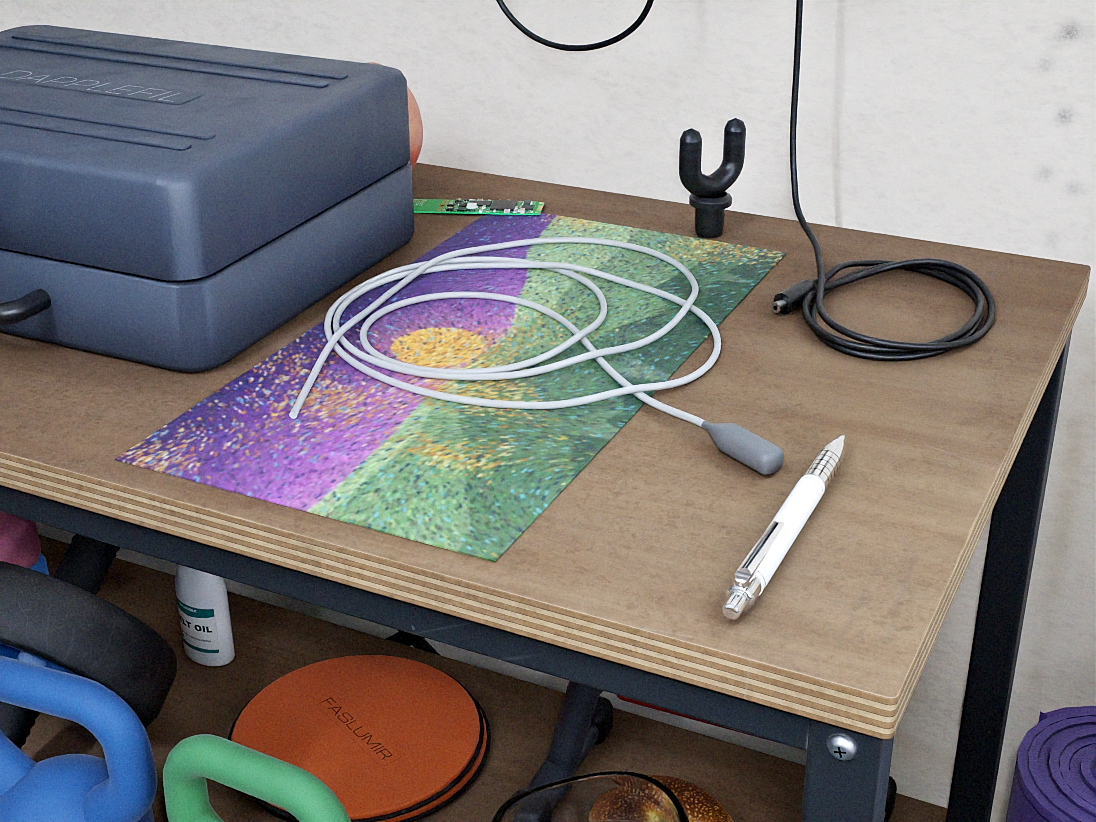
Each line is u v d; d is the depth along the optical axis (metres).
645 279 0.786
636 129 0.934
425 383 0.679
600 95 0.935
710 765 1.030
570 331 0.728
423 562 0.550
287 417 0.651
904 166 0.868
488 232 0.849
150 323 0.682
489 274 0.794
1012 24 0.808
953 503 0.584
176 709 1.088
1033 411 0.679
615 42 0.862
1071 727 0.799
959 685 1.001
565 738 0.982
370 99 0.766
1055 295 0.765
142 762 0.847
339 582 0.570
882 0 0.833
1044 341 0.716
